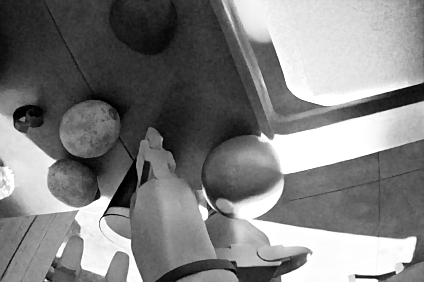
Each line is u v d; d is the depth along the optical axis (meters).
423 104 0.302
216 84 0.369
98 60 0.368
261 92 0.354
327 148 0.400
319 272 2.085
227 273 0.173
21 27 0.348
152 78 0.375
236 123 0.397
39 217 1.264
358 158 1.439
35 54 0.372
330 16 0.242
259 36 0.323
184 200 0.206
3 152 0.504
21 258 1.090
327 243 1.862
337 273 2.078
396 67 0.258
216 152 0.352
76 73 0.383
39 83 0.400
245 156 0.333
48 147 0.473
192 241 0.186
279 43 0.273
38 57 0.374
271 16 0.258
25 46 0.365
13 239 1.082
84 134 0.354
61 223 1.389
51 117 0.434
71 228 2.193
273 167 0.339
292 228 1.805
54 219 1.352
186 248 0.181
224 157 0.339
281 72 0.344
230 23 0.288
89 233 2.182
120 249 2.239
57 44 0.360
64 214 1.426
